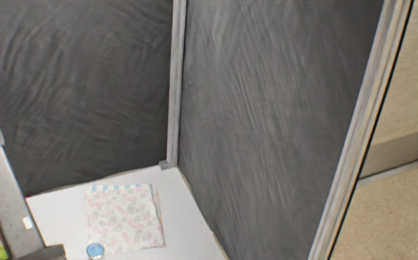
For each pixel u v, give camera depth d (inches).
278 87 38.34
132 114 56.56
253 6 39.10
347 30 30.01
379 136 99.46
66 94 52.09
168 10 50.44
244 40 41.52
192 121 55.36
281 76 37.64
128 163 60.60
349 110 31.57
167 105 57.40
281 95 38.17
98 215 56.41
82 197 58.44
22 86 49.68
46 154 55.68
